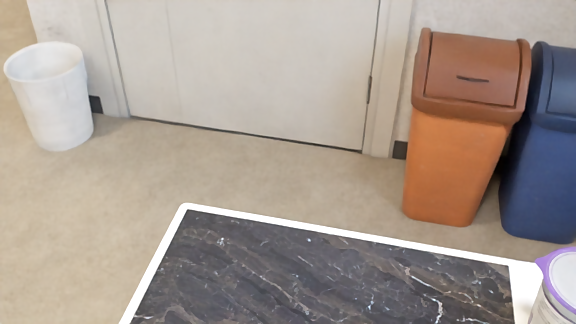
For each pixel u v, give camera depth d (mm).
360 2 1518
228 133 1898
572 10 1406
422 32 1359
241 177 1727
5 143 1835
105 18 1719
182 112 1892
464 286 481
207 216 540
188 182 1706
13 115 1955
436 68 1318
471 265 499
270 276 486
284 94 1755
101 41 1768
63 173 1727
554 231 1509
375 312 459
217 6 1620
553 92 1278
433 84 1323
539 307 418
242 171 1749
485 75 1300
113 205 1625
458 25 1498
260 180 1718
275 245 513
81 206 1620
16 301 1364
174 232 524
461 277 489
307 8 1562
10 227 1551
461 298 472
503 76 1294
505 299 472
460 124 1349
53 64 1840
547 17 1432
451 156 1419
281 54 1670
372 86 1659
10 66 1721
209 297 468
